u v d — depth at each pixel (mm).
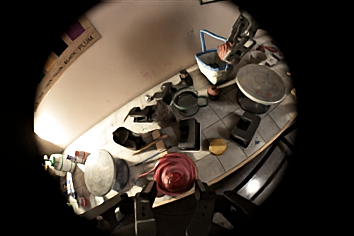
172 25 418
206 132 431
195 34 486
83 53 361
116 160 495
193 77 598
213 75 456
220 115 442
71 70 385
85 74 436
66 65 348
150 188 107
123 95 629
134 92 646
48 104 426
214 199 74
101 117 685
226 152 367
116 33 364
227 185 943
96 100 573
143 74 576
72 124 613
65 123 578
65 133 636
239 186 750
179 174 109
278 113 339
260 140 333
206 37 516
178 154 146
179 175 107
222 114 441
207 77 530
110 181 337
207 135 424
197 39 513
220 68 412
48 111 452
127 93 630
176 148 444
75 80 430
